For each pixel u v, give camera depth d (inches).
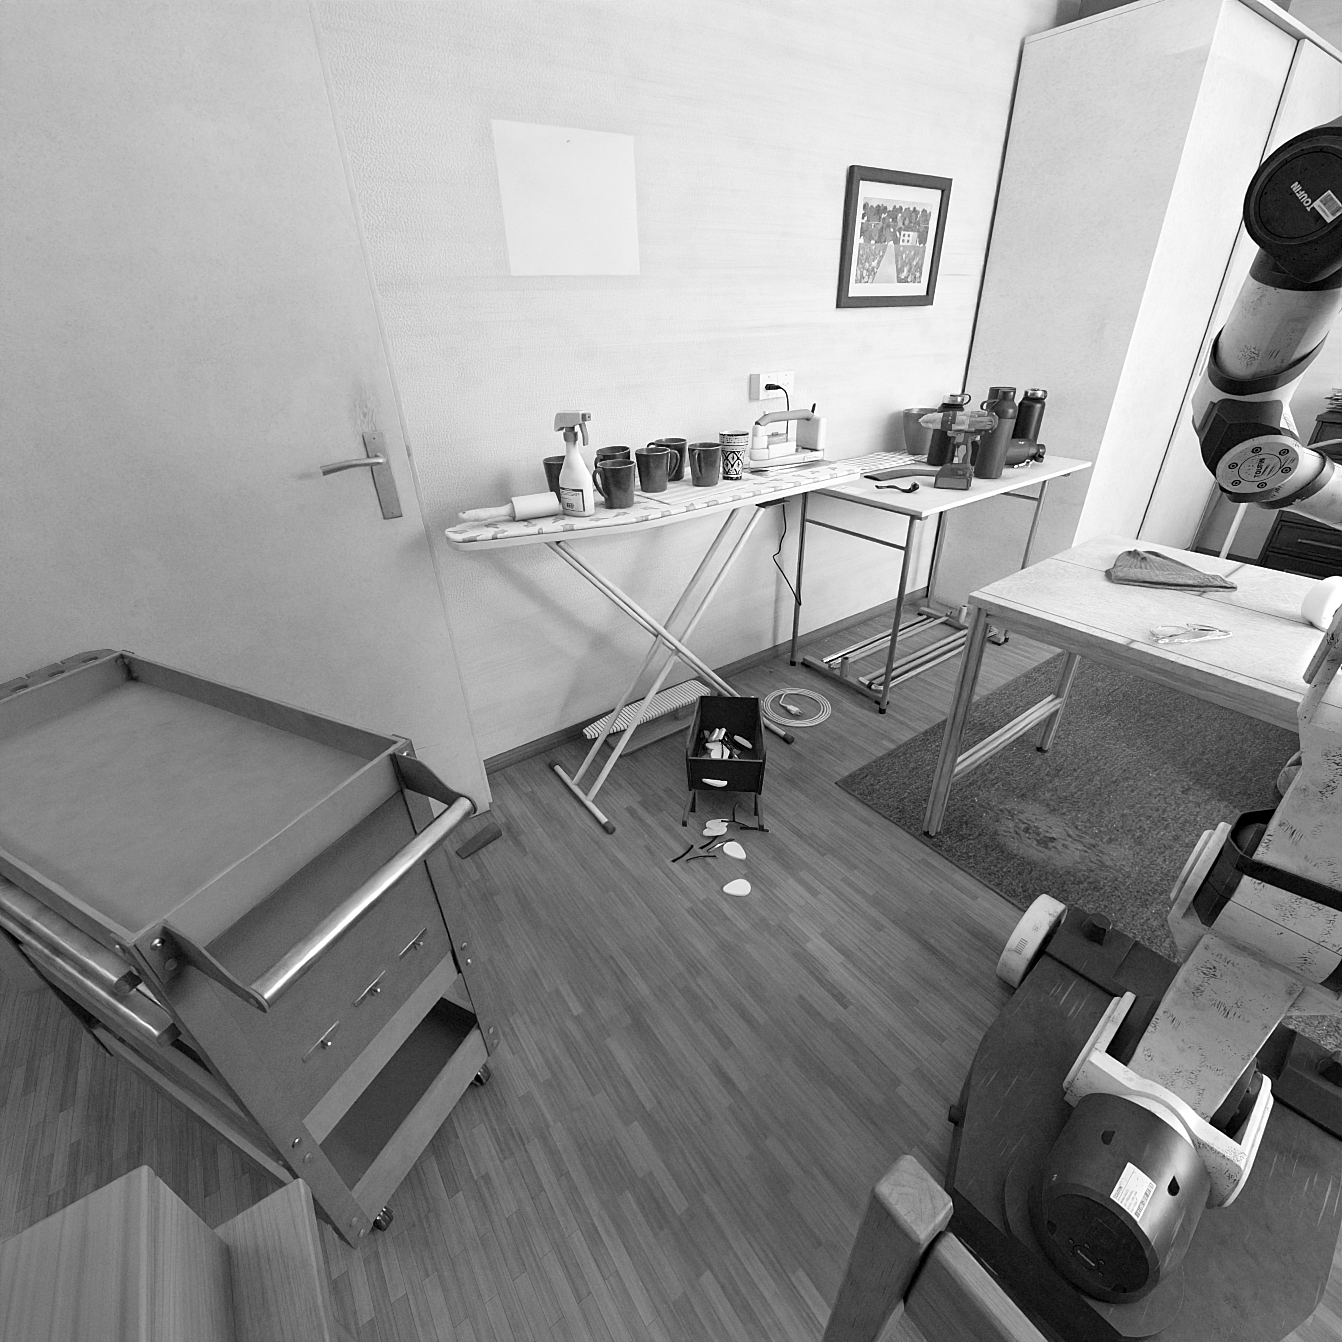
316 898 29.10
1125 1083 32.64
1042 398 87.78
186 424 43.87
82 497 42.36
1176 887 31.64
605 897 61.27
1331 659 23.69
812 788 74.12
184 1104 39.93
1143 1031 34.72
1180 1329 28.90
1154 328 86.41
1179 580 52.13
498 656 72.90
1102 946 45.17
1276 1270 30.50
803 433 72.42
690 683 87.56
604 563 76.23
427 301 54.78
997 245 91.18
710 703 77.16
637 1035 49.30
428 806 34.61
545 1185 40.75
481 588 68.38
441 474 61.28
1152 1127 30.11
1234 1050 31.27
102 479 42.56
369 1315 35.35
